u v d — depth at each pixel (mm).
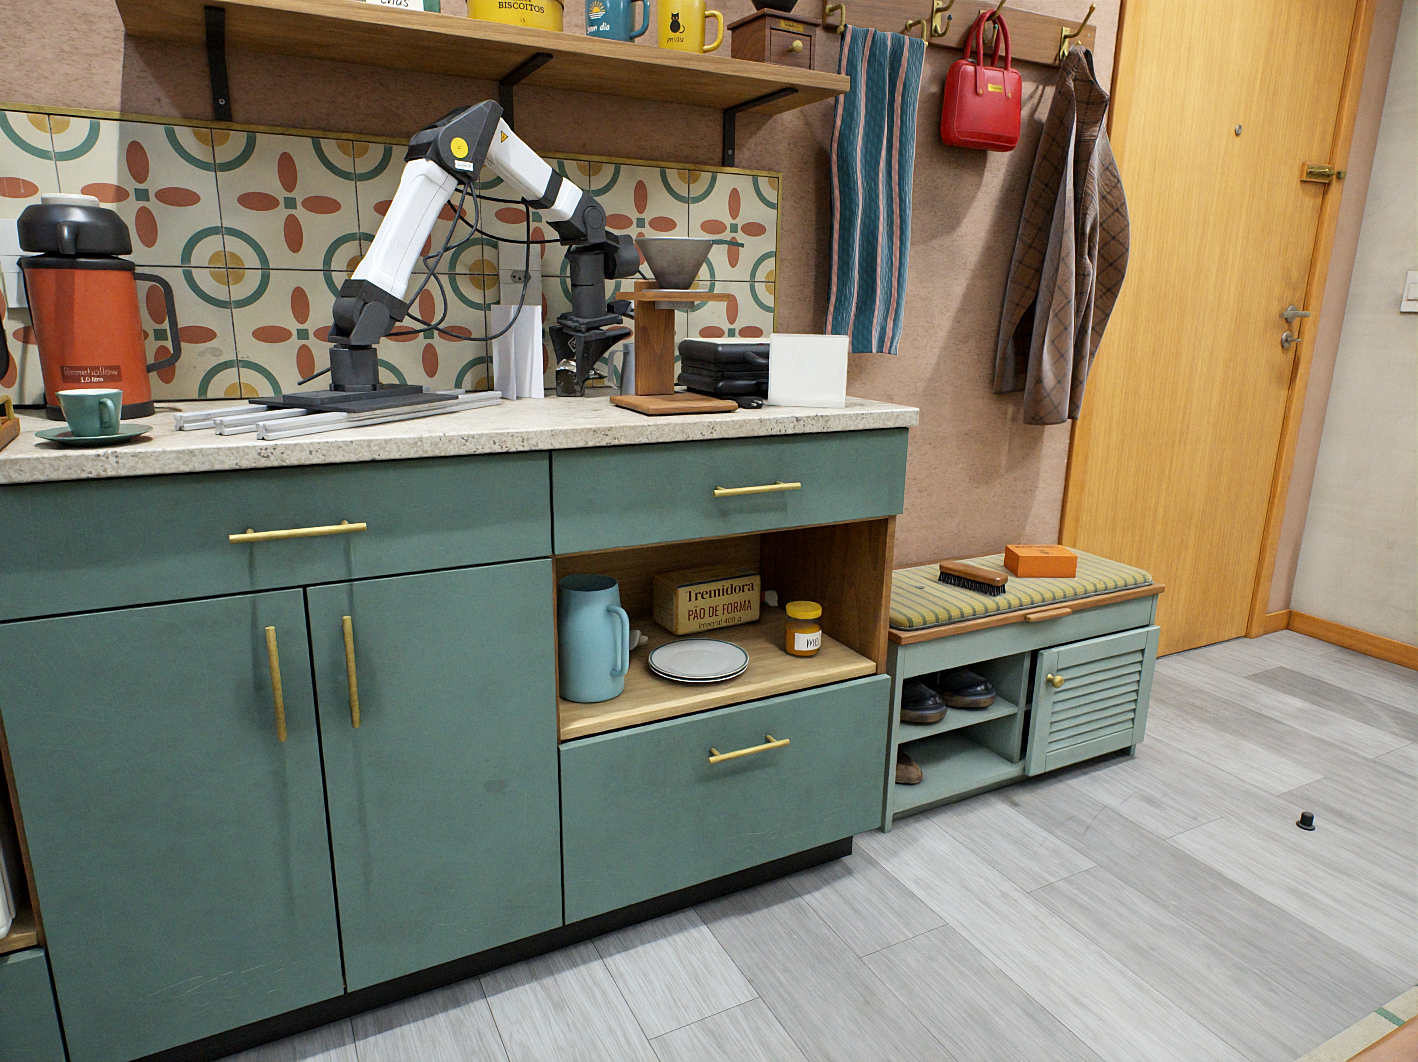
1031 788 2020
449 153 1256
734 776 1506
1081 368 2126
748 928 1557
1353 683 2614
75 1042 1119
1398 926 1590
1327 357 2807
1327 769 2126
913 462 2131
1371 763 2157
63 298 1141
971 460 2215
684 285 1350
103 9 1261
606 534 1295
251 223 1393
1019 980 1448
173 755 1095
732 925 1564
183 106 1328
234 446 1035
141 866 1108
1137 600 2048
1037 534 2385
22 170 1253
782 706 1519
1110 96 2151
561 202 1415
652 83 1511
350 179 1442
